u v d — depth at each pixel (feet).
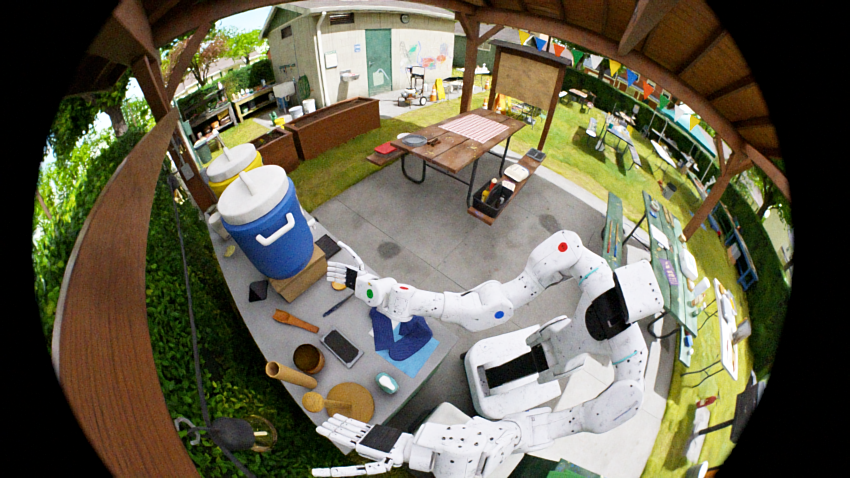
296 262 2.557
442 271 6.743
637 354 1.016
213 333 3.101
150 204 0.607
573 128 16.485
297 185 9.397
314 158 10.704
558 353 2.056
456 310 2.123
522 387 3.548
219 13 1.821
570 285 6.354
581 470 1.885
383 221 8.003
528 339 2.687
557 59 6.381
